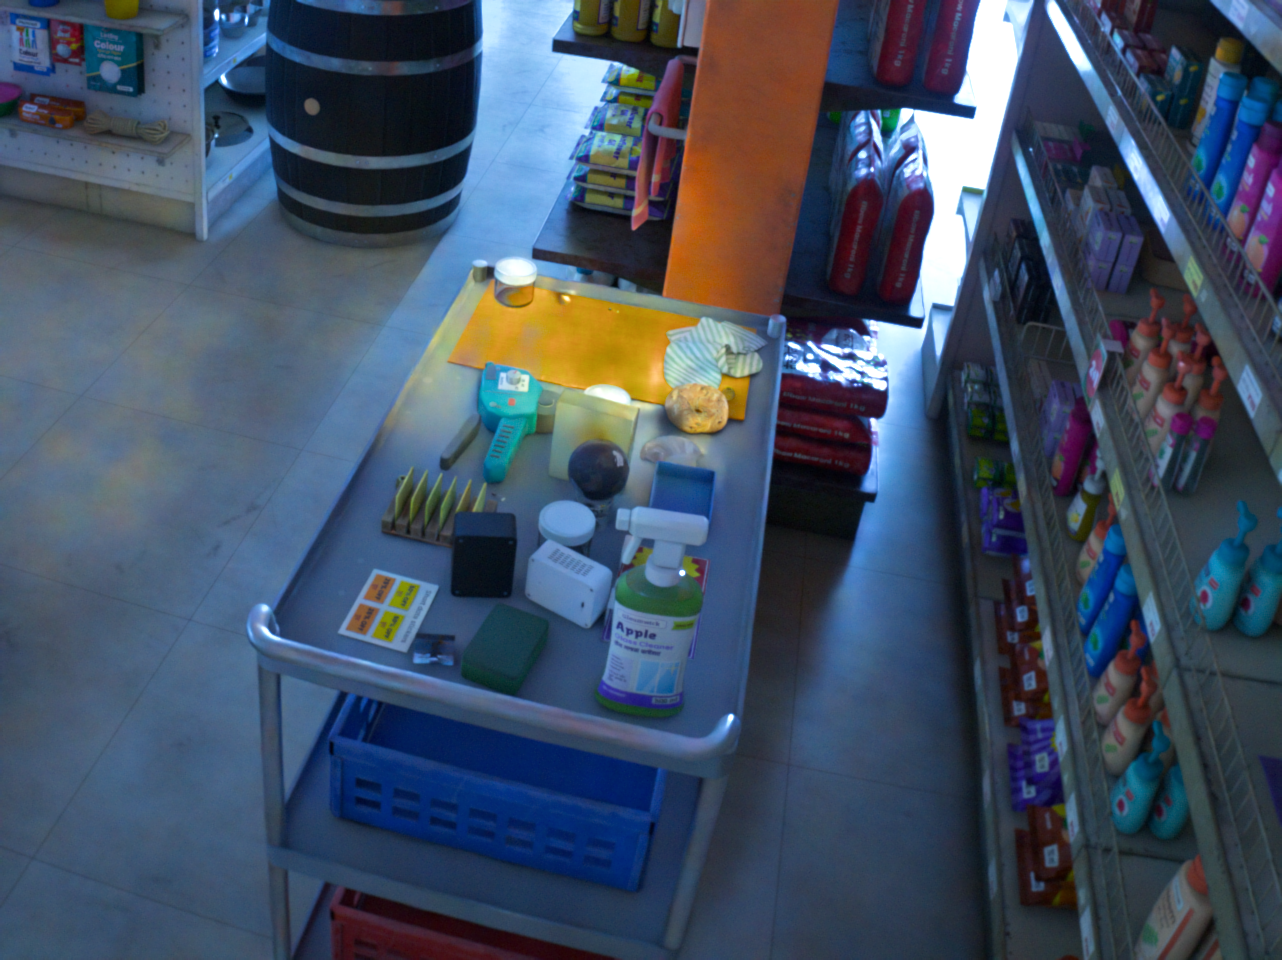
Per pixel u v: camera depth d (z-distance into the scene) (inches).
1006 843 73.68
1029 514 83.94
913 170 100.93
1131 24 91.74
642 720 49.36
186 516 106.98
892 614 102.39
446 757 62.57
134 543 103.18
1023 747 76.86
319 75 143.67
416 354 133.54
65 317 133.84
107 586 98.24
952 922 75.45
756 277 82.06
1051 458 89.72
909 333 145.24
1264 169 58.82
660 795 54.75
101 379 124.17
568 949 66.60
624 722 49.21
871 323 126.25
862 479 109.93
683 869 50.53
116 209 154.80
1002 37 258.83
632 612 47.30
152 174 150.00
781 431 110.53
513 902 55.48
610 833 54.68
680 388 69.55
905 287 101.00
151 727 85.85
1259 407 50.05
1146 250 89.37
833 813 83.47
